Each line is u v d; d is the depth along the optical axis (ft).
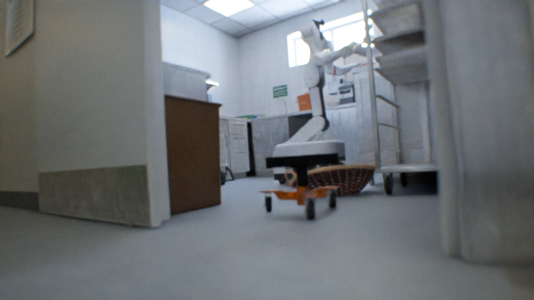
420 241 2.481
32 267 2.320
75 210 4.807
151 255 2.570
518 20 1.730
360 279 1.801
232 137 14.750
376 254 2.243
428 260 2.022
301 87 16.834
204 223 3.919
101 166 4.321
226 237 3.092
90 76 4.492
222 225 3.724
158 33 4.412
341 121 13.238
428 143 6.556
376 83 7.264
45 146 5.484
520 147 1.742
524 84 1.725
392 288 1.638
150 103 3.754
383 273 1.865
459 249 2.031
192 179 5.105
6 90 7.404
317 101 9.632
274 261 2.249
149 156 3.694
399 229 2.941
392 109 6.900
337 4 15.610
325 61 8.841
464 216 1.928
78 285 1.921
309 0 15.253
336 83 14.113
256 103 18.519
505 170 1.786
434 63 2.107
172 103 4.827
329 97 15.941
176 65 6.246
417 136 6.779
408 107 6.875
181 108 4.973
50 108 5.342
